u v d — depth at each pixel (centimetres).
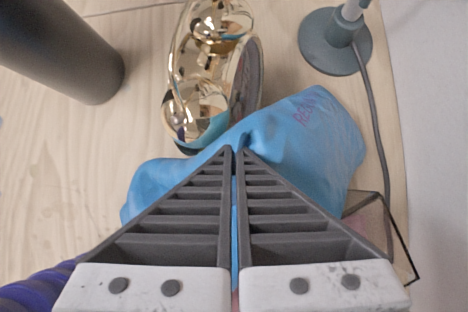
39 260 27.1
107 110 28.0
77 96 24.6
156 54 28.2
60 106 28.4
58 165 27.9
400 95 26.3
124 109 27.9
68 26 18.1
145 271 5.7
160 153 27.3
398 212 25.5
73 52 19.5
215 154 11.6
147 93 27.9
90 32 21.3
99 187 27.4
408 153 25.6
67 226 27.2
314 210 8.0
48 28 16.5
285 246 6.8
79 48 19.9
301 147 13.6
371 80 26.7
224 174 9.9
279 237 6.8
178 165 15.9
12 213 27.7
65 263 21.7
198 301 5.1
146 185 20.4
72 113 28.3
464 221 18.0
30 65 17.5
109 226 27.0
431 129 21.5
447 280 19.8
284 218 7.6
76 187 27.5
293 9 27.8
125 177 27.3
